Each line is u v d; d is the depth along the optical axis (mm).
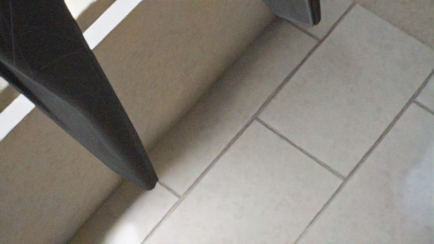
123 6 547
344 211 735
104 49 596
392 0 843
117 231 737
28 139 583
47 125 593
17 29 135
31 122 573
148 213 743
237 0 733
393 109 777
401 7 839
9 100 459
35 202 644
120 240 733
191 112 786
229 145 769
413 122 771
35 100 173
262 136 771
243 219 736
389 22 832
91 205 731
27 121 568
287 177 752
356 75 795
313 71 799
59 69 144
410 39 810
